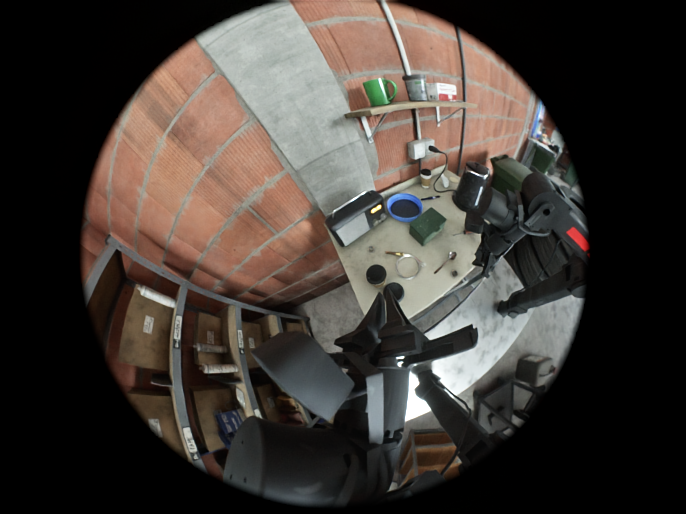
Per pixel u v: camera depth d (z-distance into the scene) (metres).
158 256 0.349
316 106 0.264
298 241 0.761
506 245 0.111
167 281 0.446
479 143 0.429
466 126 0.335
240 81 0.107
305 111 0.270
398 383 0.056
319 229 0.747
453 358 0.243
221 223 0.479
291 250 0.797
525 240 0.298
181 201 0.293
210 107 0.129
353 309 1.297
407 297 0.409
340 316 1.311
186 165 0.218
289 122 0.286
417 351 0.063
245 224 0.546
